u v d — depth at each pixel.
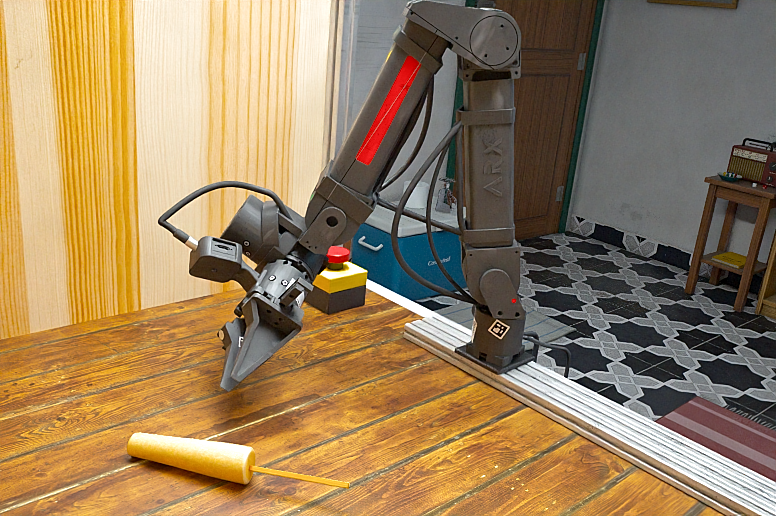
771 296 3.518
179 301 1.042
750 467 2.270
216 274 0.808
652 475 0.745
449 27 0.746
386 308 1.082
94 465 0.683
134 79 0.905
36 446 0.702
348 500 0.667
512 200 0.827
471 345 0.906
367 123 0.792
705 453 0.755
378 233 3.196
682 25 3.837
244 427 0.762
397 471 0.714
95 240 0.934
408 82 0.780
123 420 0.755
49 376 0.823
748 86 3.637
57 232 0.899
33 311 0.909
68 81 0.855
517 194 4.112
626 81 4.123
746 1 3.583
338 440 0.755
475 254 0.839
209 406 0.794
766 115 3.595
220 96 0.989
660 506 0.698
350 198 0.811
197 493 0.658
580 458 0.762
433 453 0.748
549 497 0.697
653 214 4.124
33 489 0.645
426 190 3.377
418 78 0.778
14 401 0.770
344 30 1.053
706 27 3.746
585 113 4.304
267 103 1.040
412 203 3.373
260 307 0.762
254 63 1.007
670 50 3.906
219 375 0.858
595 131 4.320
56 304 0.926
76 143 0.882
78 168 0.893
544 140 4.121
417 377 0.894
